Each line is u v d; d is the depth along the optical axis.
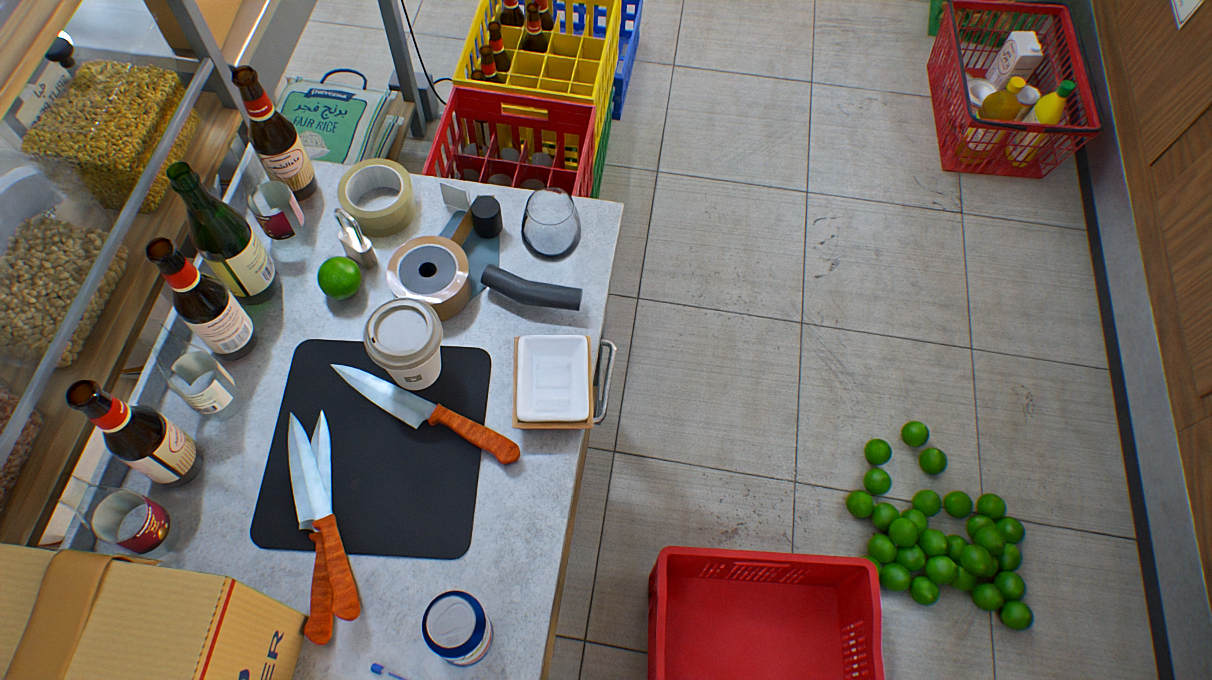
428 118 2.249
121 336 1.039
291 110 1.863
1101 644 1.597
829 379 1.873
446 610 0.782
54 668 0.643
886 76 2.325
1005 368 1.883
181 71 1.216
